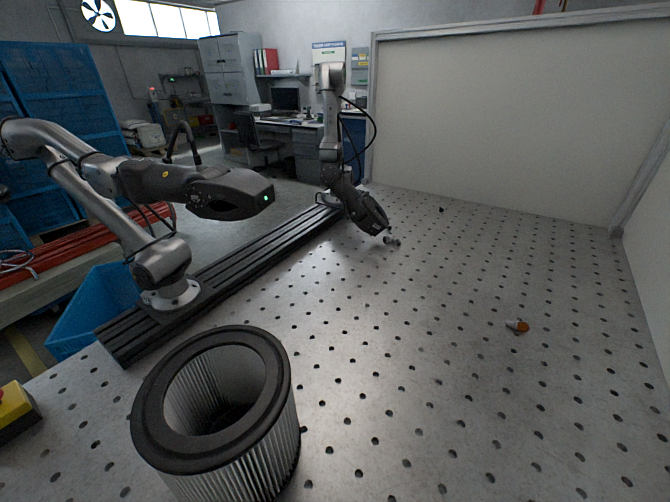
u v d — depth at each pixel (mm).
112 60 5455
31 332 1750
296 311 688
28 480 412
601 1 4983
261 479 347
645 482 393
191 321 658
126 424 475
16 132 515
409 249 909
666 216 704
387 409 485
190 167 463
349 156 3574
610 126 876
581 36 830
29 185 2453
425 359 566
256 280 793
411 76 1135
